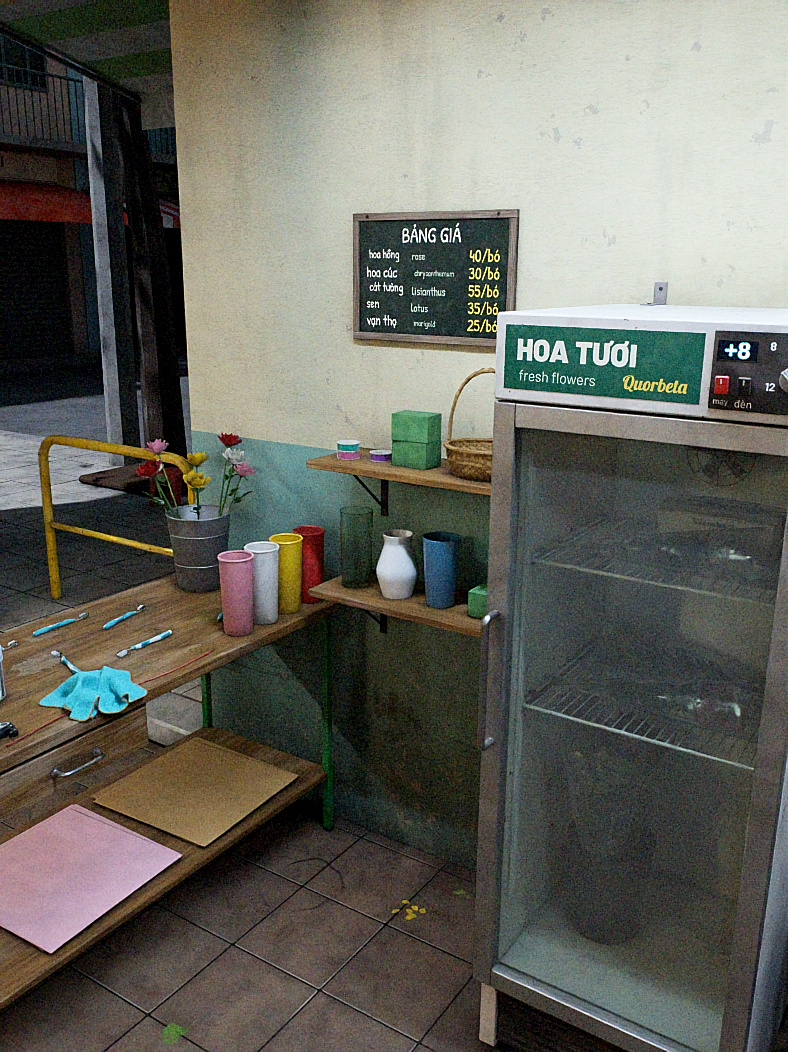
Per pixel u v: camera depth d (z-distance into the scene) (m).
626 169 2.136
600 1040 2.006
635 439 1.606
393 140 2.448
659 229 2.125
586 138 2.170
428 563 2.462
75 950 2.202
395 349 2.590
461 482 2.290
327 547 2.889
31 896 2.365
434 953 2.511
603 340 1.597
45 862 2.500
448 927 2.611
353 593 2.603
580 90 2.153
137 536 5.994
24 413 11.515
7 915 2.295
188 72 2.773
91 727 2.104
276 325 2.804
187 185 2.874
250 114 2.683
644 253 2.156
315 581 2.788
